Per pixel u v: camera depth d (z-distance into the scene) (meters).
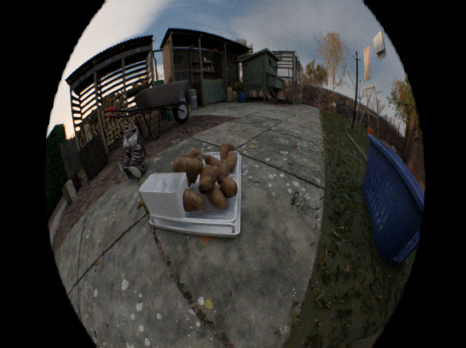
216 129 1.215
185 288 0.223
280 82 3.773
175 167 0.334
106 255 0.216
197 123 1.626
